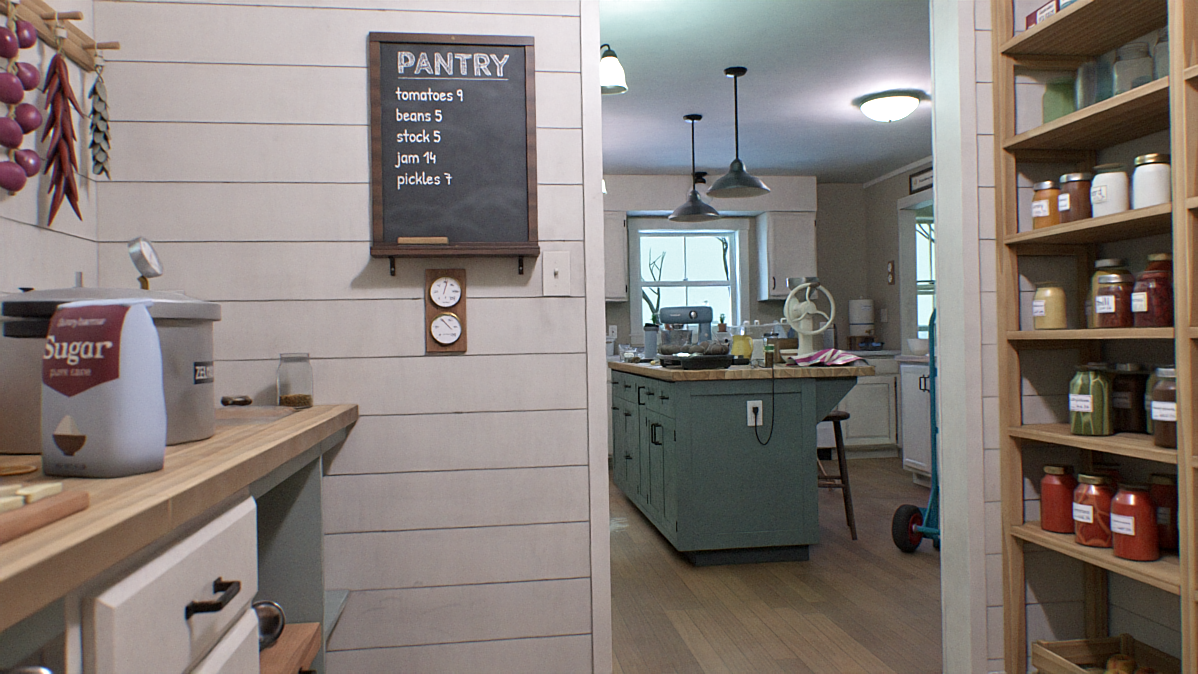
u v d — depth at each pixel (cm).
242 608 114.0
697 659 277.3
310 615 177.3
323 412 186.6
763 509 391.1
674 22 374.3
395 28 213.6
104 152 193.8
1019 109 237.0
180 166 206.3
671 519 400.6
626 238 718.5
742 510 389.7
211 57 207.5
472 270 215.9
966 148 233.2
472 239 214.9
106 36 204.2
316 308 210.6
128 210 204.6
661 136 584.2
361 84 212.4
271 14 209.5
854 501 536.3
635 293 748.6
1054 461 237.9
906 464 591.1
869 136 596.0
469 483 215.5
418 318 214.0
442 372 214.7
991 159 235.8
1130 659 215.3
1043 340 233.2
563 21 219.5
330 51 211.4
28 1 170.9
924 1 356.1
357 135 212.2
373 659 211.9
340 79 211.7
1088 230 204.4
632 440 499.9
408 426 213.5
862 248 779.8
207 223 207.1
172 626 87.8
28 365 119.4
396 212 212.4
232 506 113.0
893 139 606.6
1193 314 171.6
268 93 209.3
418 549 213.6
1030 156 232.9
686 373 384.1
